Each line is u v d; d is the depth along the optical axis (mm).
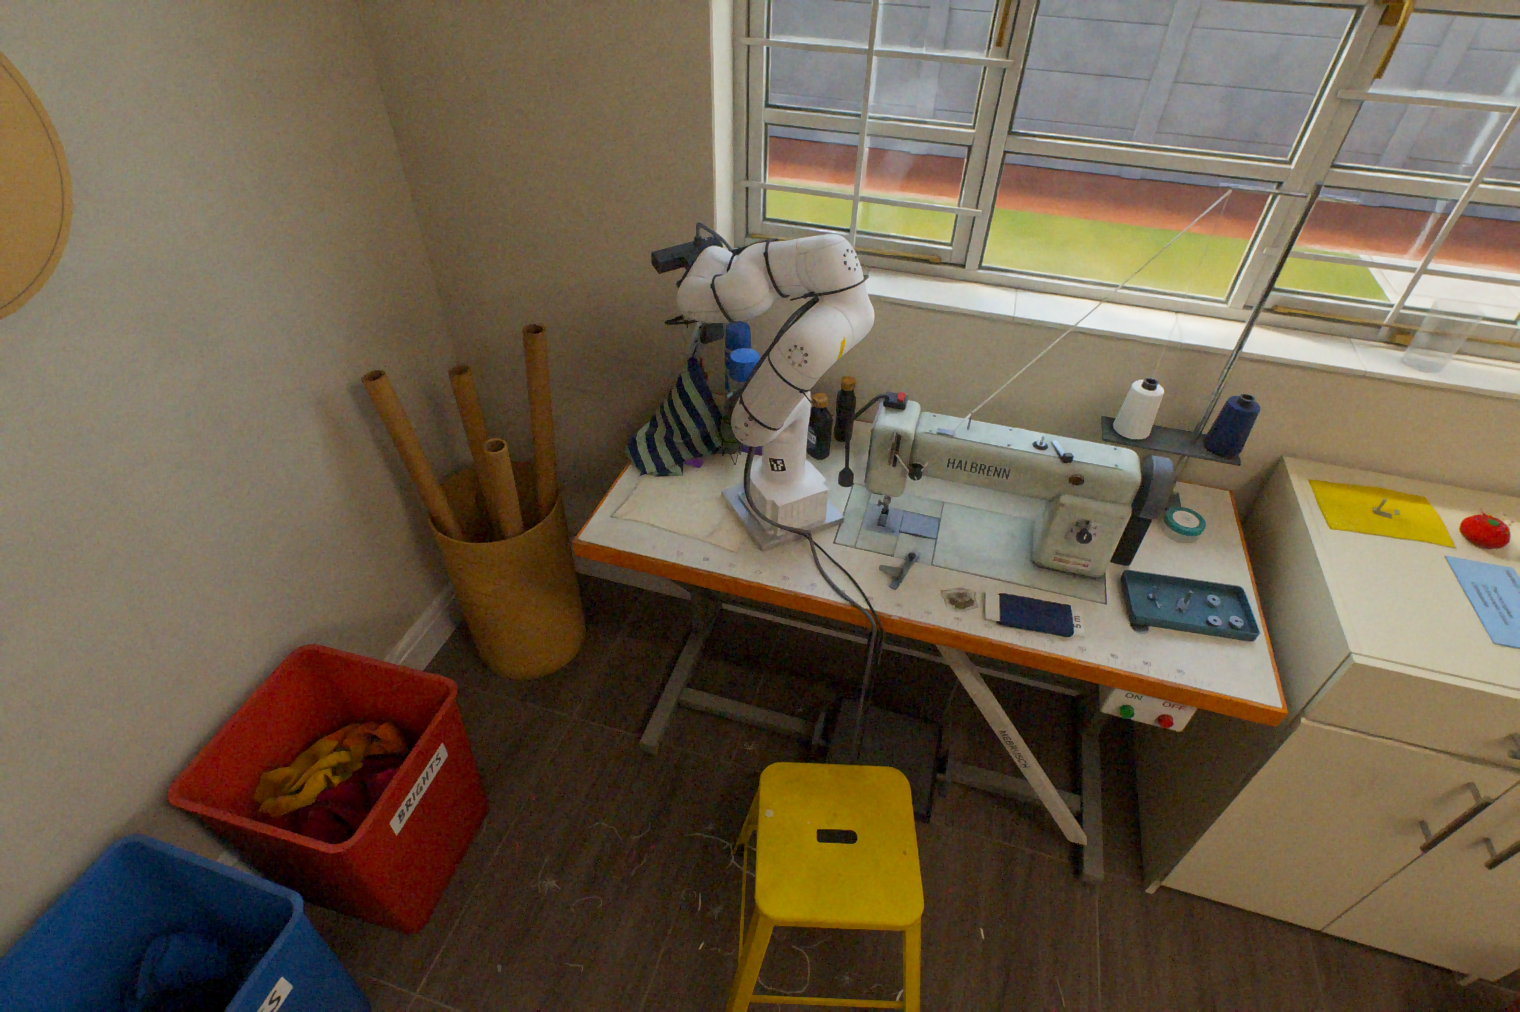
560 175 1556
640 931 1603
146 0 1108
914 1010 1377
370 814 1310
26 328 1050
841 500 1498
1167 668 1211
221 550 1418
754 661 2131
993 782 1820
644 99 1410
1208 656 1231
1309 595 1266
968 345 1531
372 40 1490
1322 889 1467
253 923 1376
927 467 1313
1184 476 1575
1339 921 1516
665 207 1533
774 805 1338
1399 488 1407
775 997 1379
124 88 1104
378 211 1612
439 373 1913
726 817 1792
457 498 1935
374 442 1744
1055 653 1228
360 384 1665
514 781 1848
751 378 1177
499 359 1924
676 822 1781
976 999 1523
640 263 1631
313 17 1372
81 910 1222
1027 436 1286
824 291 1100
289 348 1469
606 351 1808
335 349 1578
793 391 1104
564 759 1894
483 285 1790
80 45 1042
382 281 1664
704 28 1304
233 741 1441
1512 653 1123
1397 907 1435
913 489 1528
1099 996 1533
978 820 1801
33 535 1111
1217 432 1375
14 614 1109
